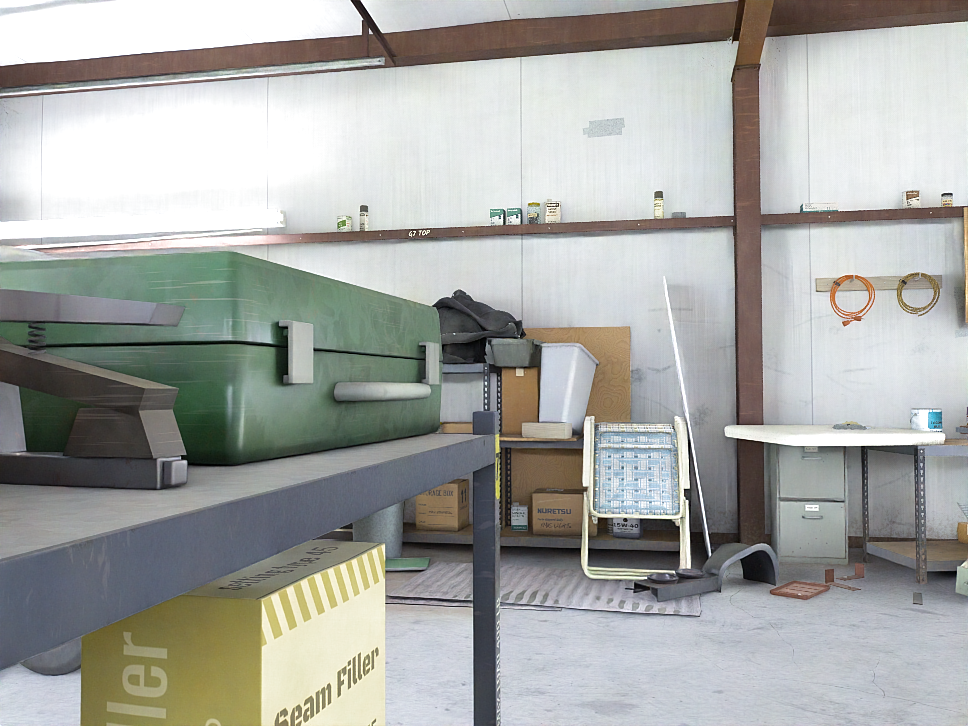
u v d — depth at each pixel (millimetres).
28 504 384
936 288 5743
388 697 3048
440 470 729
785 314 6017
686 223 5963
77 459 452
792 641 3705
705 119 6157
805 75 6032
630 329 6221
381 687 879
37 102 7239
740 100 5837
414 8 6050
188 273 577
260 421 593
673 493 5087
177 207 6959
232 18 6243
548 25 6188
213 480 483
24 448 491
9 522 332
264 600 665
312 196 6734
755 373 5769
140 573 316
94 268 596
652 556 5594
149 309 439
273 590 691
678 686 3150
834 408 5937
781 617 4093
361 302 766
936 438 4863
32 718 2865
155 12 6161
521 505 5918
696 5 5988
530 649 3605
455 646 3651
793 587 4691
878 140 5931
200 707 671
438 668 3363
